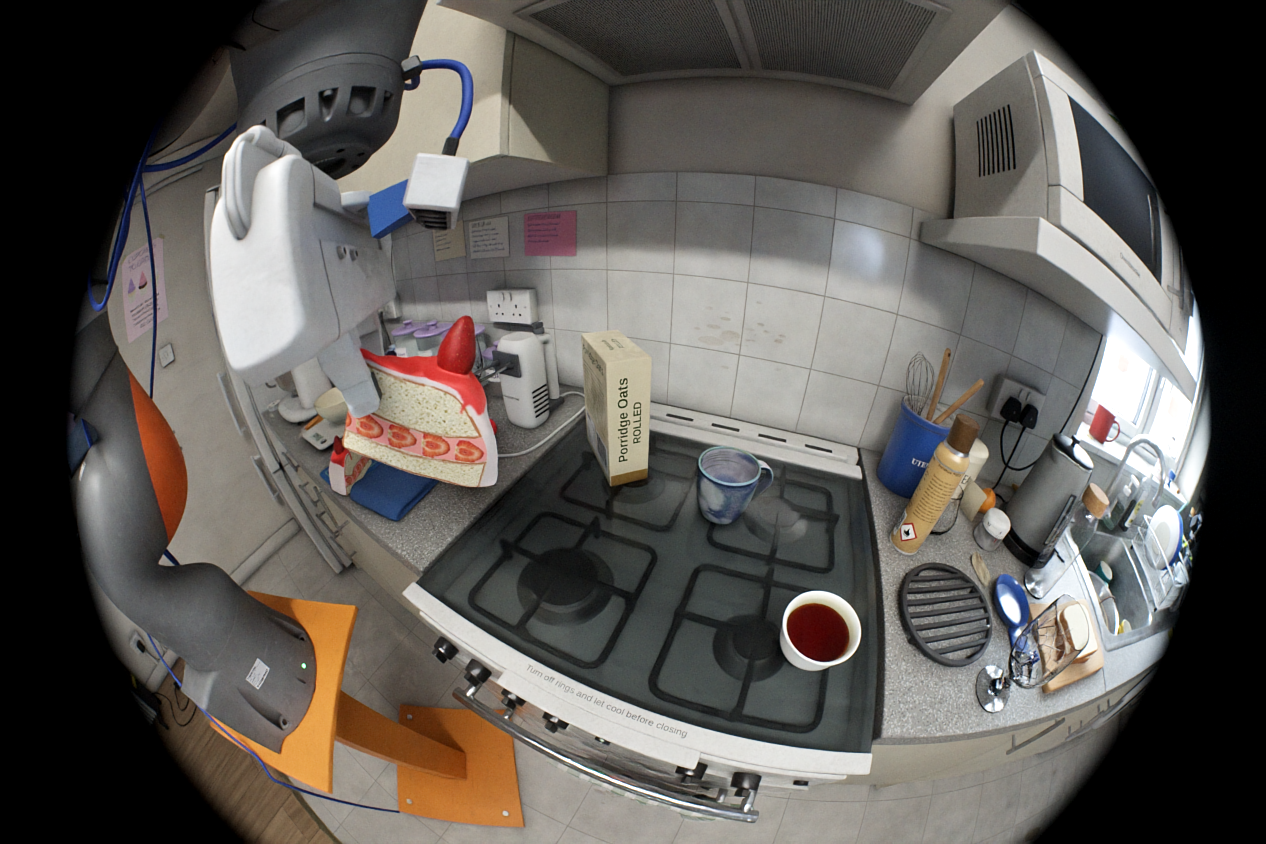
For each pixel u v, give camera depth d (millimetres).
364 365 137
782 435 713
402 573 672
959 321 463
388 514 468
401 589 824
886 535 463
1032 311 360
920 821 331
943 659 253
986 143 198
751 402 736
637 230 644
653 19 240
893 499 533
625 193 611
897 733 207
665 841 521
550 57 333
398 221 130
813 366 643
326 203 80
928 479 378
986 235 225
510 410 704
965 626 293
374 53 58
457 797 567
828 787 603
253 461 1044
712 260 622
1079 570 265
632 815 606
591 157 537
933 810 343
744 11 196
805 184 479
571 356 861
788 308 610
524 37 270
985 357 461
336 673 295
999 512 389
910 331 523
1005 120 130
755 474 489
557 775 714
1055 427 409
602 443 571
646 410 525
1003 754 242
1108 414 302
